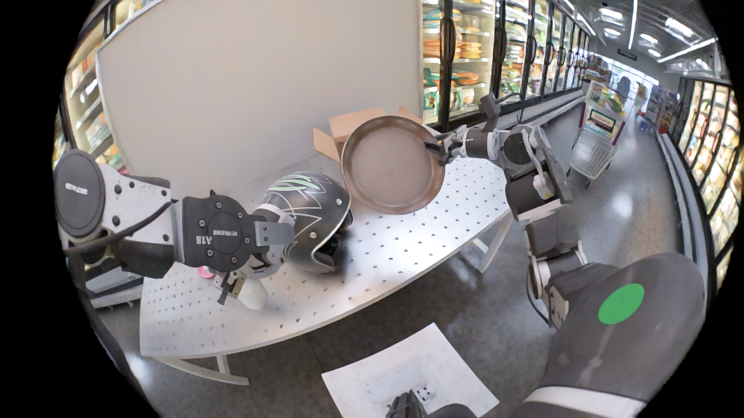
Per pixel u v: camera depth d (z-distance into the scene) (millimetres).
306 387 598
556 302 135
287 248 395
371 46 902
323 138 747
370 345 848
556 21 2134
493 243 989
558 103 3232
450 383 403
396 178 406
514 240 1349
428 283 1159
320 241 407
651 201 1283
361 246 591
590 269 129
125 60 232
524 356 673
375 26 855
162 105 470
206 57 523
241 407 347
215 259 109
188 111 568
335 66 865
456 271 1210
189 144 625
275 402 467
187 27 401
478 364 704
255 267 196
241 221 148
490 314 938
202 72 541
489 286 1090
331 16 731
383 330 923
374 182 394
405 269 523
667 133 2110
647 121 4015
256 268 196
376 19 838
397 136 438
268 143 863
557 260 212
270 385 552
